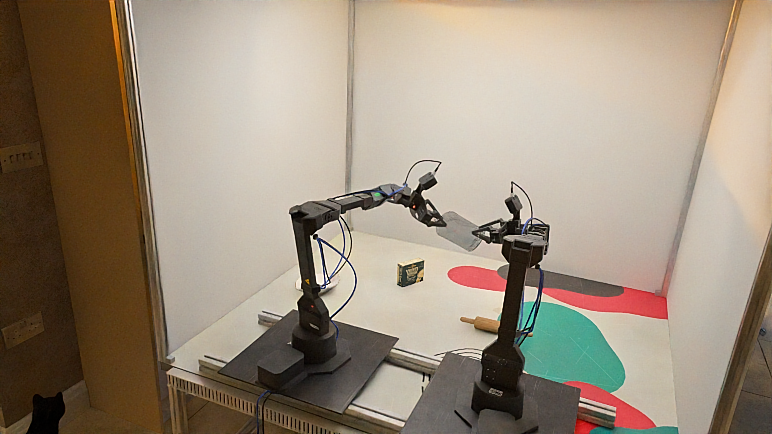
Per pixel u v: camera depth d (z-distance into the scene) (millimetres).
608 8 1957
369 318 1915
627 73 1995
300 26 2005
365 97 2418
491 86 2193
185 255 1661
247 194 1889
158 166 1501
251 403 1504
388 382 1595
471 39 2169
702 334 1394
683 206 2038
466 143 2304
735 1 1803
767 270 946
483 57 2172
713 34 1864
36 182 2091
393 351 1668
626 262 2198
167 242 1583
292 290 2077
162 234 1559
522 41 2099
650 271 2173
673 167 2030
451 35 2194
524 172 2246
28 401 2230
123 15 1312
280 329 1742
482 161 2300
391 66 2329
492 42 2142
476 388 1399
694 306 1565
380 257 2385
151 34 1404
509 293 1350
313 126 2213
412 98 2336
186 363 1639
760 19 1468
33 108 2032
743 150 1344
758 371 2983
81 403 2445
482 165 2306
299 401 1486
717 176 1605
